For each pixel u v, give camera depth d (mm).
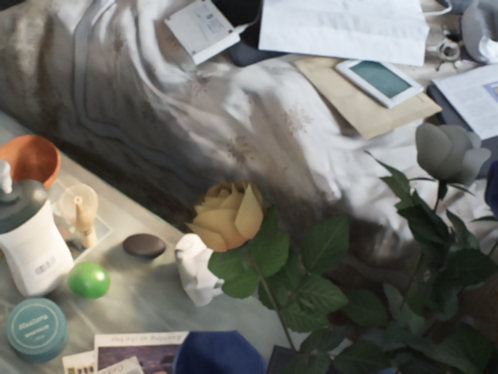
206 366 645
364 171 1465
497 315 1273
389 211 1389
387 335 627
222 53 1670
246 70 1564
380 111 1521
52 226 879
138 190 2020
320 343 642
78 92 1833
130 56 1642
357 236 1462
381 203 1407
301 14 1546
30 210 808
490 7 1755
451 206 1400
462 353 578
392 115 1512
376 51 1617
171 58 1653
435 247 605
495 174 587
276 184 1571
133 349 908
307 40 1600
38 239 858
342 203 1425
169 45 1684
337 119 1537
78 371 885
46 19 1774
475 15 1667
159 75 1621
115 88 1743
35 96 1958
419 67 1674
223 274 645
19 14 1772
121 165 1981
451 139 628
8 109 2110
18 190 793
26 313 895
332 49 1612
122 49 1657
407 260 1436
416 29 1589
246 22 1695
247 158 1586
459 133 625
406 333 646
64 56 1794
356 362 595
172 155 1744
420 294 621
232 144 1599
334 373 889
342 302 601
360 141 1514
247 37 1643
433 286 591
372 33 1602
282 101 1491
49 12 1756
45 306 903
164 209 1983
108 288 937
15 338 872
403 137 1528
